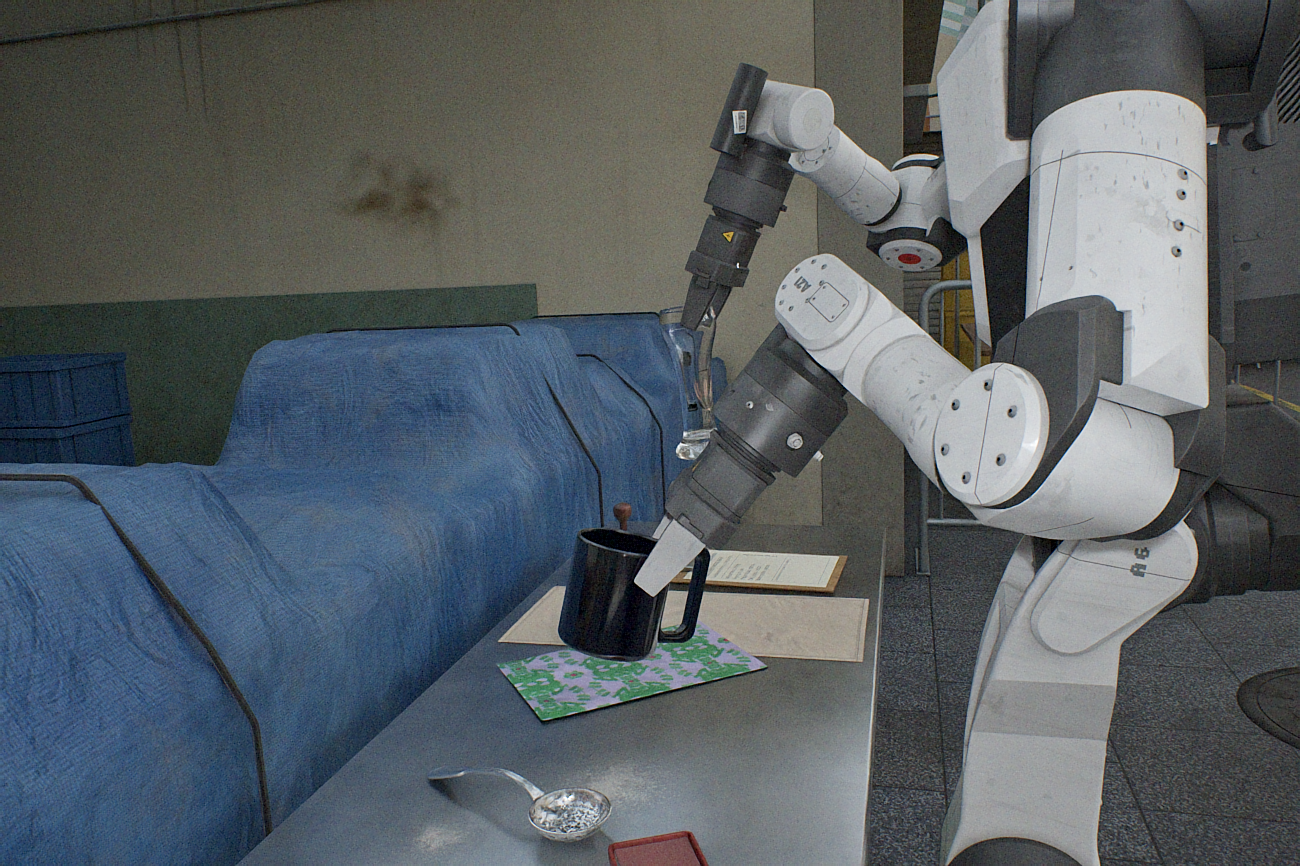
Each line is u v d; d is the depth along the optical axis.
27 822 0.747
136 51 4.138
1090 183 0.520
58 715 0.810
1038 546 0.818
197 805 0.905
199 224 4.207
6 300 4.539
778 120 1.066
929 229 1.195
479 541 1.522
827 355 0.695
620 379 2.577
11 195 4.429
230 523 1.101
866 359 0.682
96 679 0.854
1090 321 0.489
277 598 1.088
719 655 1.175
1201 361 0.497
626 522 1.643
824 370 0.751
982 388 0.530
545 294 3.864
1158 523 0.542
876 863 1.969
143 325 4.364
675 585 1.442
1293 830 2.011
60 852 0.774
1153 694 2.641
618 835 0.817
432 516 1.435
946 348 7.678
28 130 4.344
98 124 4.248
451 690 1.117
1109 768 2.281
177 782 0.887
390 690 1.257
